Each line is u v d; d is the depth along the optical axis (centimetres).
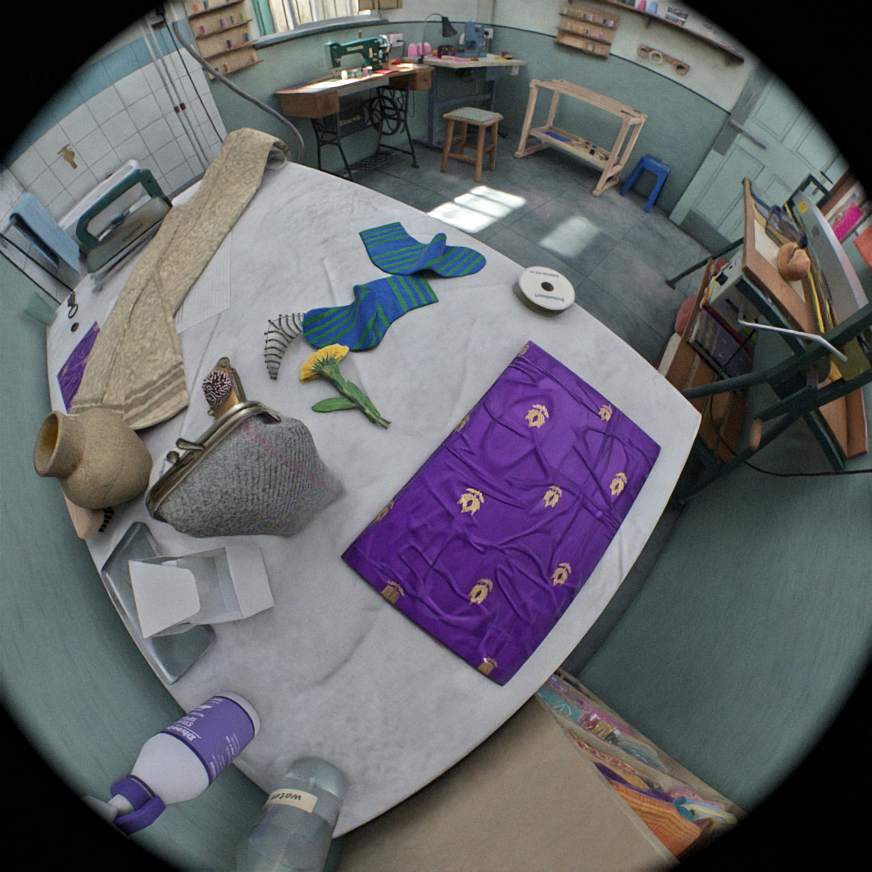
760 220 49.3
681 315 128.2
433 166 181.5
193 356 33.9
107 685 15.3
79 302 40.1
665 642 65.6
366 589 26.0
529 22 106.4
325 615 25.1
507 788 15.2
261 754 19.4
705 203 141.1
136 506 27.6
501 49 141.8
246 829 12.0
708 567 71.4
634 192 186.2
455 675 23.4
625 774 16.2
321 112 104.2
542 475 28.6
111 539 26.1
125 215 37.4
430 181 173.3
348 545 27.3
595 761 17.1
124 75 39.4
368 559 26.2
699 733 32.7
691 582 74.3
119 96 46.1
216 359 33.6
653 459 28.6
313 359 31.9
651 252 157.5
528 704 24.3
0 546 12.7
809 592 31.6
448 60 116.6
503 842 9.9
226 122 99.1
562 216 163.4
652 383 32.8
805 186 44.8
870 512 23.4
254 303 36.3
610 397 32.1
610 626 92.8
